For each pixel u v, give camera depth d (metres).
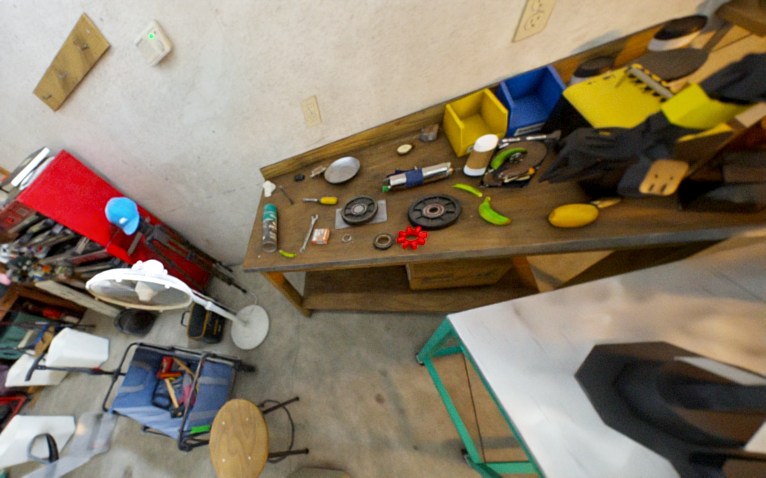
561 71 0.642
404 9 0.606
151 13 0.705
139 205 1.624
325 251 0.794
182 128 1.044
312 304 1.432
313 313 1.652
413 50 0.673
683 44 0.499
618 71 0.489
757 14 0.471
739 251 0.411
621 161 0.375
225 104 0.912
